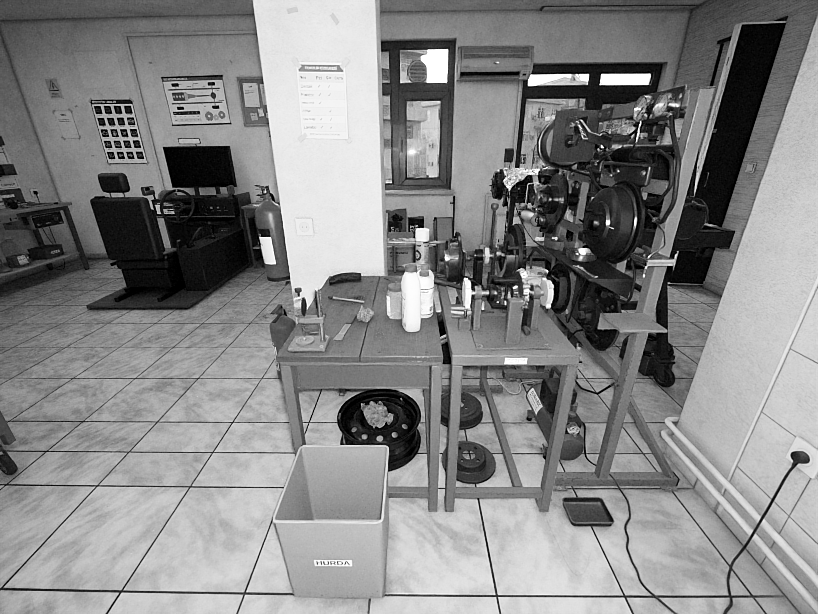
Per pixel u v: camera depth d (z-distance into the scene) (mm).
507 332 1171
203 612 1106
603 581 1176
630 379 1310
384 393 1872
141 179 4562
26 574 1207
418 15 3880
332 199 1769
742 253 1279
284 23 1499
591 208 1325
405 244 3982
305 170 1720
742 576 1183
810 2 2669
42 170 4449
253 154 4434
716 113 3151
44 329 2937
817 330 1040
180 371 2349
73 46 4023
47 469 1617
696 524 1353
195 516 1403
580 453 1546
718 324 1382
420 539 1313
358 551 1043
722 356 1364
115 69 4104
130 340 2749
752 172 3138
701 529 1336
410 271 1226
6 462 1549
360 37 1515
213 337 2783
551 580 1181
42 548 1289
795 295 1100
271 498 1475
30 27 3958
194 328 2930
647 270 1183
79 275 4268
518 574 1200
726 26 3395
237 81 4123
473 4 3694
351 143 1672
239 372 2333
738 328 1296
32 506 1445
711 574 1191
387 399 1873
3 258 4017
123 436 1807
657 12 3840
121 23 3937
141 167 4507
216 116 4275
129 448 1732
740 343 1288
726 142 3221
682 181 1049
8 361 2479
